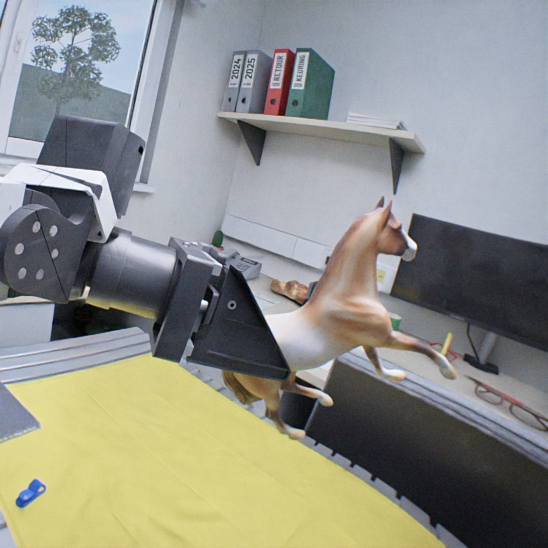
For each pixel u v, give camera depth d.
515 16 1.027
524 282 0.849
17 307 0.924
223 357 0.244
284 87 1.529
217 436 0.612
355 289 0.227
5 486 0.407
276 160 1.848
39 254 0.186
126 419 0.626
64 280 0.210
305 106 1.460
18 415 0.565
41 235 0.184
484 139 1.082
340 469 0.530
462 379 0.887
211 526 0.402
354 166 1.521
